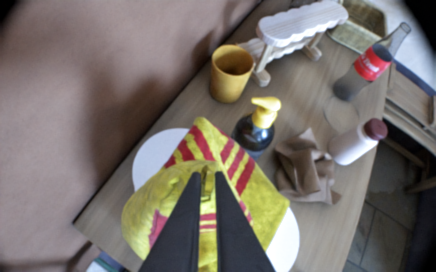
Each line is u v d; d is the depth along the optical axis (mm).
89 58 203
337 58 547
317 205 384
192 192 111
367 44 533
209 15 382
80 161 278
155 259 77
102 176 353
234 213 97
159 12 257
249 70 402
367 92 511
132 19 224
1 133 155
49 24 146
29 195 219
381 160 1331
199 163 170
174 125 417
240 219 94
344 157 401
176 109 432
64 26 159
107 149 324
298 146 409
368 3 579
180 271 73
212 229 199
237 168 288
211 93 448
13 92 149
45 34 148
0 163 166
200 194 120
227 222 92
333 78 514
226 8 430
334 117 466
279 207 269
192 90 454
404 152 1198
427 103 933
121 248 325
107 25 199
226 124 430
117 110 295
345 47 571
